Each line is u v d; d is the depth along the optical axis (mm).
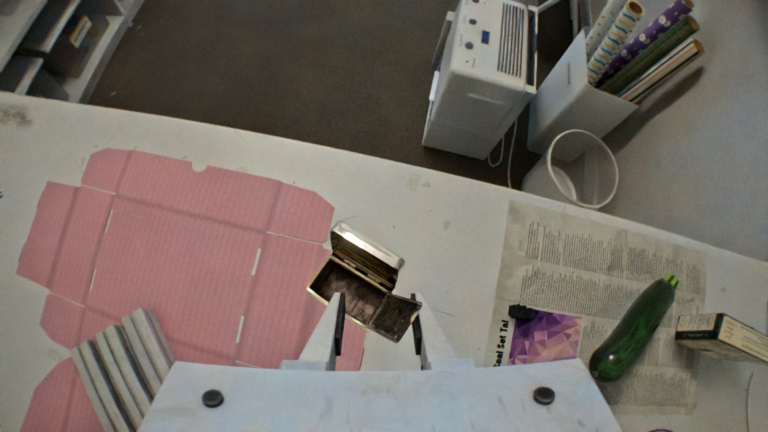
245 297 420
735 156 703
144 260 417
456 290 443
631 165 1180
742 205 667
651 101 1093
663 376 435
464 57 990
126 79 1436
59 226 414
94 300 399
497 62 996
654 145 1058
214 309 413
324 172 463
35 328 382
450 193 470
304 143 471
